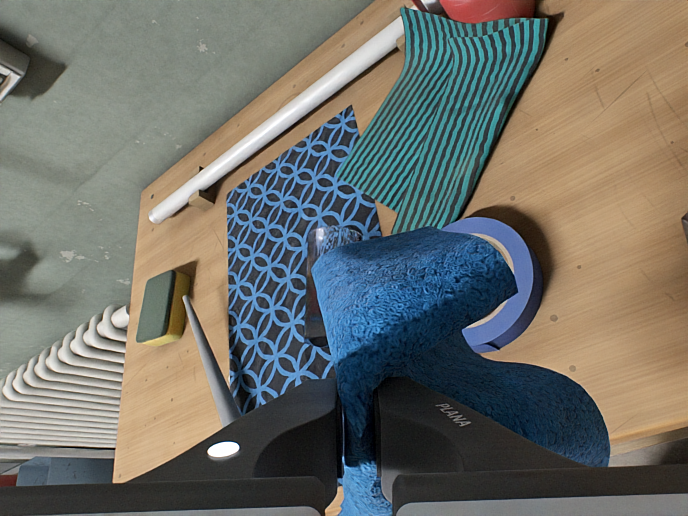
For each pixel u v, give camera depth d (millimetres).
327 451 106
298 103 622
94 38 646
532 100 452
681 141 361
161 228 800
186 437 579
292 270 566
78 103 724
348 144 588
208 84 735
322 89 606
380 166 541
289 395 116
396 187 515
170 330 642
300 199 606
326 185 585
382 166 539
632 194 368
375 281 132
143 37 656
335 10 670
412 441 101
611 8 436
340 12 674
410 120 538
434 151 499
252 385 539
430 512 55
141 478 80
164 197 833
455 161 478
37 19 613
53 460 1871
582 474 61
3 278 1058
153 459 601
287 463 97
